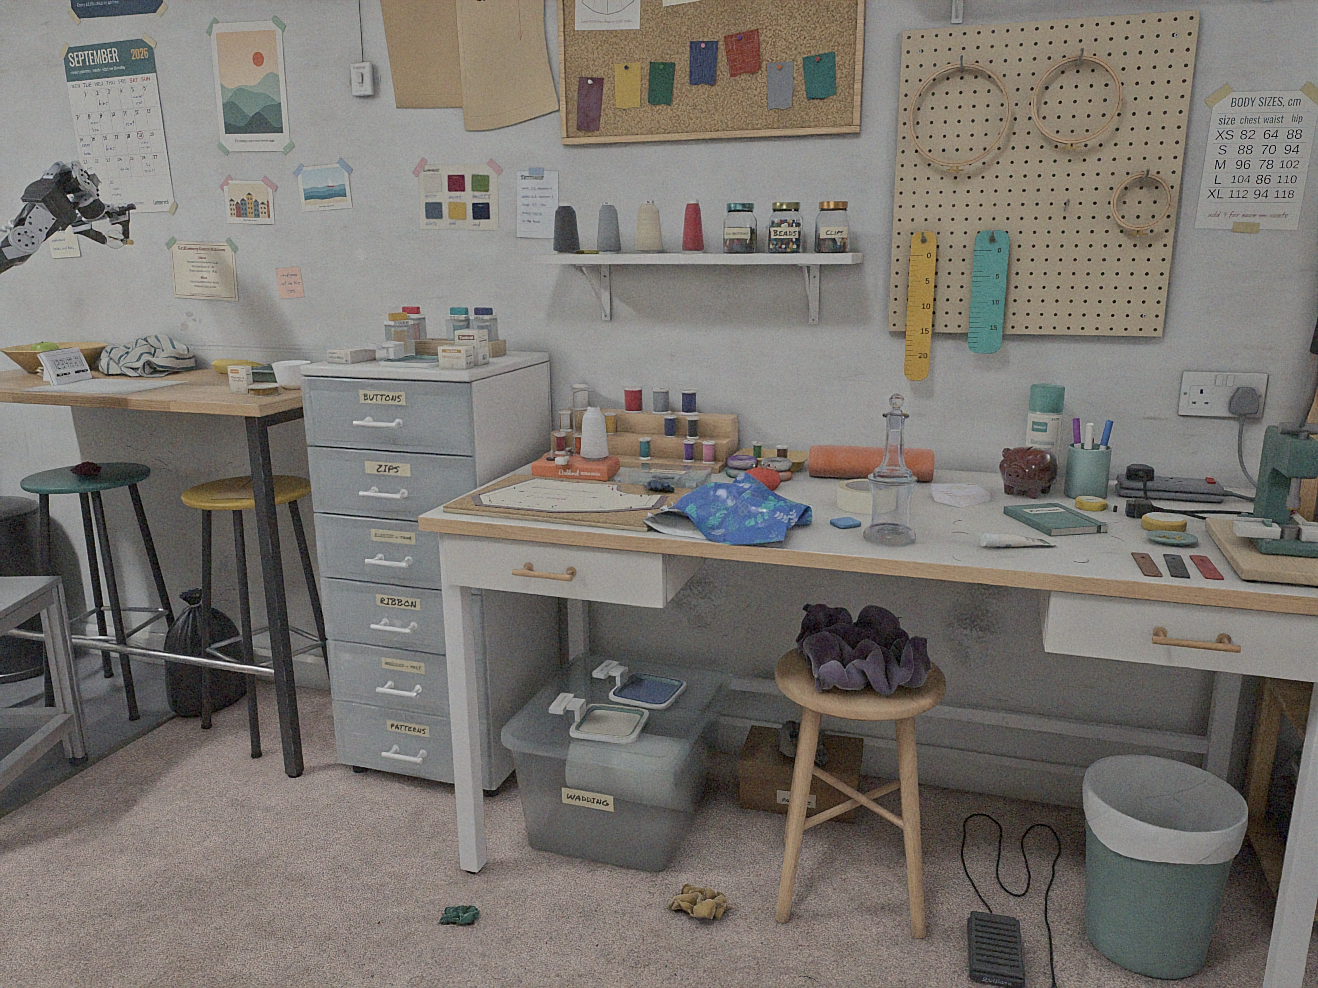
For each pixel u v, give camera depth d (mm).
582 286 2274
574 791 1961
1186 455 1958
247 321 2592
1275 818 2035
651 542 1632
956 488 1867
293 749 2310
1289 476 1426
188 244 2591
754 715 2397
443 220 2344
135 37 2493
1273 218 1816
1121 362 1955
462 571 1774
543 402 2309
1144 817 1817
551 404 2371
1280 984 1508
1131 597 1413
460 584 1782
